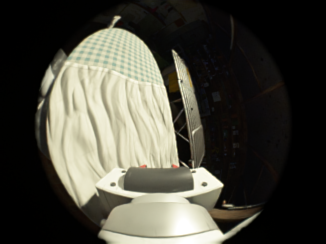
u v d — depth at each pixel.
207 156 2.050
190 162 0.585
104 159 0.114
